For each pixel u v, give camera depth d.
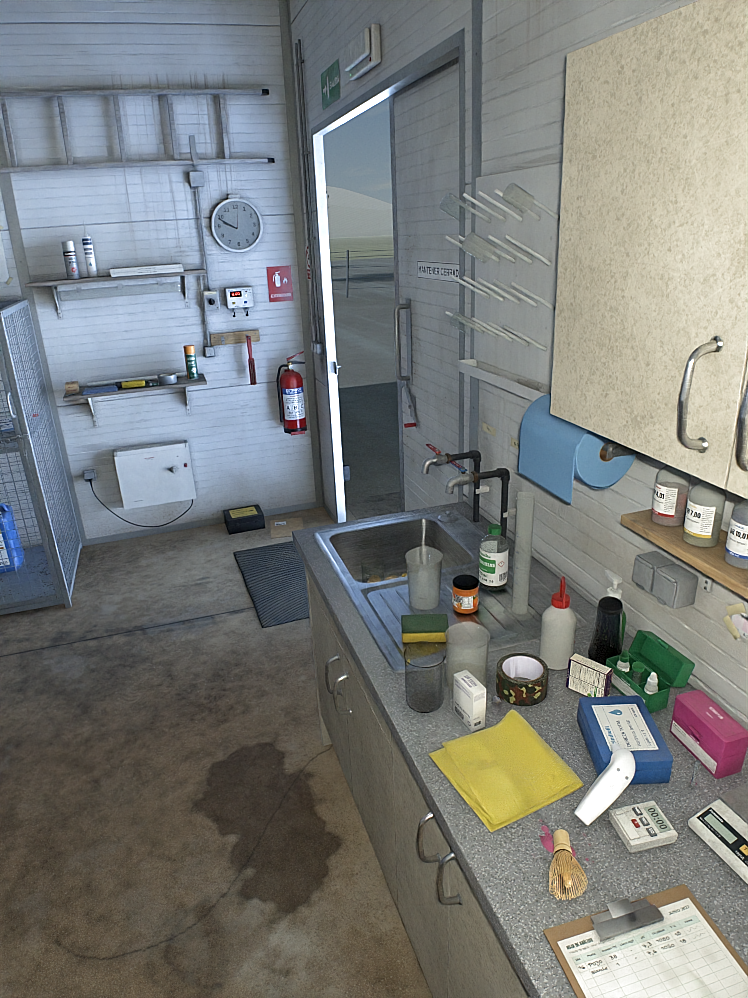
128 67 3.344
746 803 0.991
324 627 2.026
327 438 4.168
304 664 2.930
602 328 0.971
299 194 3.846
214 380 4.073
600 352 0.985
